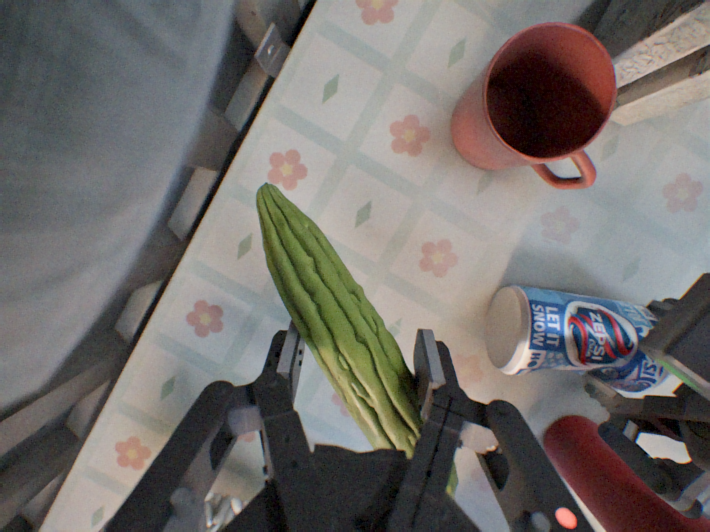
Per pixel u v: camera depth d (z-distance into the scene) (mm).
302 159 324
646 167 323
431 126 320
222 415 137
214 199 329
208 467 132
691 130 319
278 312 341
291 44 381
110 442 359
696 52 231
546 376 348
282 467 115
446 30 310
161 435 358
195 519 113
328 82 316
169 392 352
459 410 143
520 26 309
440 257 334
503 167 289
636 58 241
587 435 320
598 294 338
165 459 120
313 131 321
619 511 258
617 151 321
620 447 242
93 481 364
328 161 324
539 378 348
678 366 143
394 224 331
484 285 337
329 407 353
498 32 310
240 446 359
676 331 146
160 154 57
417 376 182
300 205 329
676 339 143
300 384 350
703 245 331
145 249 322
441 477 115
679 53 221
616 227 330
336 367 168
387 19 309
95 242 52
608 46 264
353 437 357
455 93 316
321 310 164
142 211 61
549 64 266
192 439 127
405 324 342
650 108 277
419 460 120
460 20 309
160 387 351
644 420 258
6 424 266
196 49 55
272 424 128
